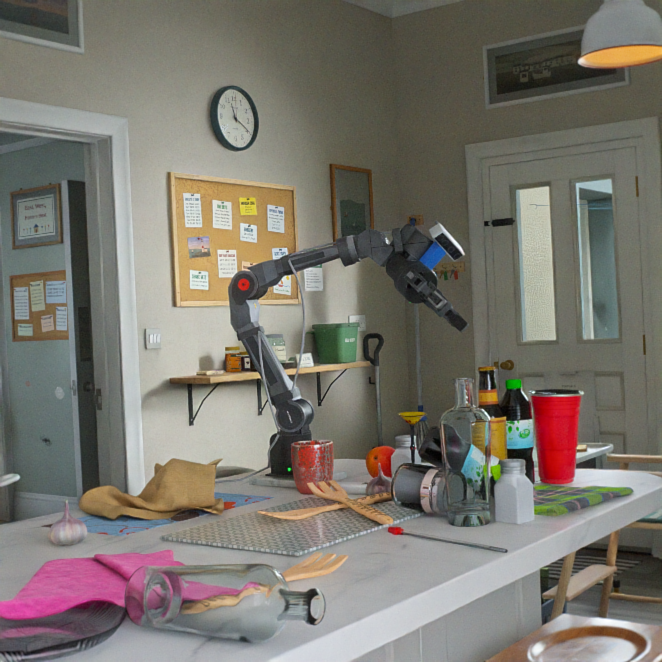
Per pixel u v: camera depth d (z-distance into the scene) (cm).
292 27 528.1
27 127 398.6
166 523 178.1
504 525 163.6
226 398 480.6
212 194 475.8
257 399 497.7
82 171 657.7
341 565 142.0
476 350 573.7
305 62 535.8
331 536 158.1
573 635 192.9
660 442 516.0
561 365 547.2
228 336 483.1
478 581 136.5
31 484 699.0
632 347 524.1
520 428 194.8
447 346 587.2
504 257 564.5
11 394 708.2
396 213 598.7
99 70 426.2
